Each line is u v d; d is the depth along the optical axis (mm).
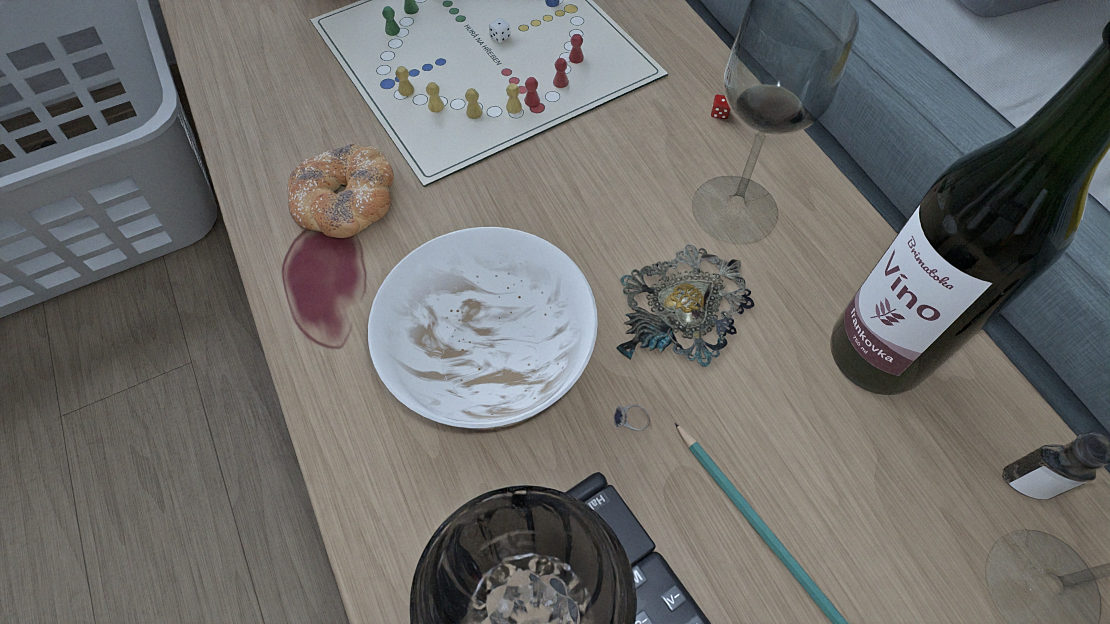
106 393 987
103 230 995
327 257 555
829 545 443
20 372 1004
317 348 514
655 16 703
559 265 482
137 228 1130
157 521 896
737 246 560
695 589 430
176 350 1022
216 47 682
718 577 433
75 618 837
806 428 482
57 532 889
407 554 441
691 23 698
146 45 1128
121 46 1129
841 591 429
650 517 452
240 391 989
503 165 603
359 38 683
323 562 872
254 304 533
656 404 492
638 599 407
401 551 441
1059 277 590
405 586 431
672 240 563
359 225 552
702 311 521
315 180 558
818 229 568
